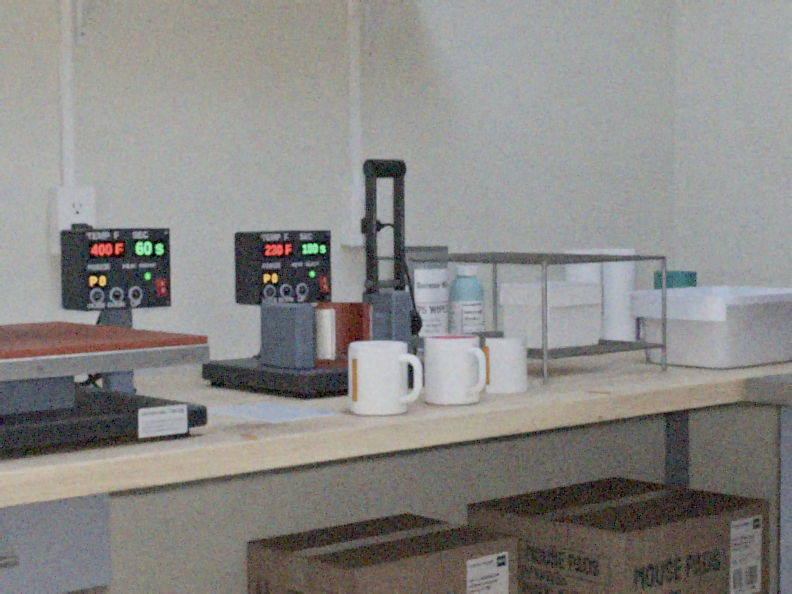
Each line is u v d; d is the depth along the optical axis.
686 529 2.987
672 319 2.834
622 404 2.461
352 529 2.924
